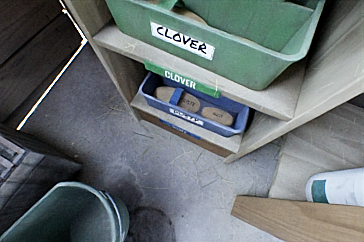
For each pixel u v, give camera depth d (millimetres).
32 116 895
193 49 317
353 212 242
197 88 366
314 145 538
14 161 482
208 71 357
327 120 572
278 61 250
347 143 540
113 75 528
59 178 670
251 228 696
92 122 881
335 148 534
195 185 761
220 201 735
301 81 347
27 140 635
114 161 803
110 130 864
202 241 678
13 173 483
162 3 336
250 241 678
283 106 324
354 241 224
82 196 642
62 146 832
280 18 312
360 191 335
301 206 343
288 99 330
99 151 822
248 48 257
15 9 726
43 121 884
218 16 369
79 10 342
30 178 543
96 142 839
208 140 638
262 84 310
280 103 327
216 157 810
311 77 319
